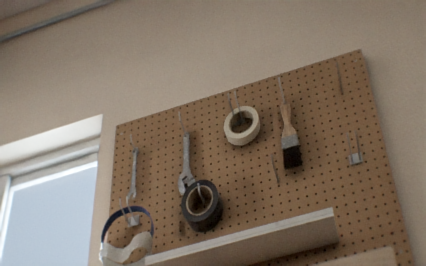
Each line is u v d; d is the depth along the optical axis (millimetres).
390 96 1868
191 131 2014
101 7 2606
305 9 2199
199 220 1745
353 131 1809
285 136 1842
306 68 2006
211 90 2125
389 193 1659
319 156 1798
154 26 2420
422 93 1836
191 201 1816
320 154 1801
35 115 2351
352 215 1657
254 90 2025
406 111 1819
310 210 1707
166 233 1820
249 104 1998
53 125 2286
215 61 2199
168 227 1829
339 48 2043
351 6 2134
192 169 1923
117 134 2115
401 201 1662
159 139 2039
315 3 2200
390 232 1595
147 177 1964
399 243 1571
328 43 2072
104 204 1992
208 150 1945
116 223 1901
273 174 1815
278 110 1945
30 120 2344
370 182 1696
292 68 2061
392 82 1895
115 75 2331
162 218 1855
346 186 1713
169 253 1652
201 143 1971
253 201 1784
